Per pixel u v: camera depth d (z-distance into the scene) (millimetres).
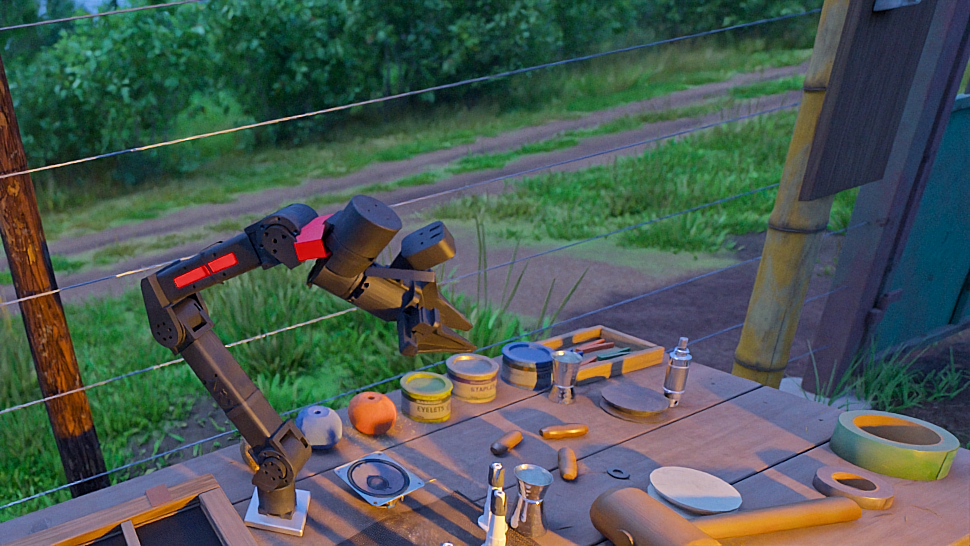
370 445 973
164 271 798
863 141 1212
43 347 1122
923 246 1864
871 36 1117
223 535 765
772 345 1426
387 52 11227
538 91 11606
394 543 765
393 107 12628
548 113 9850
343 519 823
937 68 1553
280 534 818
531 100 11351
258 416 790
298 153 10118
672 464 812
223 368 805
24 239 1045
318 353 2938
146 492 877
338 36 10998
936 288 1973
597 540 715
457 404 1041
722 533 655
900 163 1657
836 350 1894
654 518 644
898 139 1649
